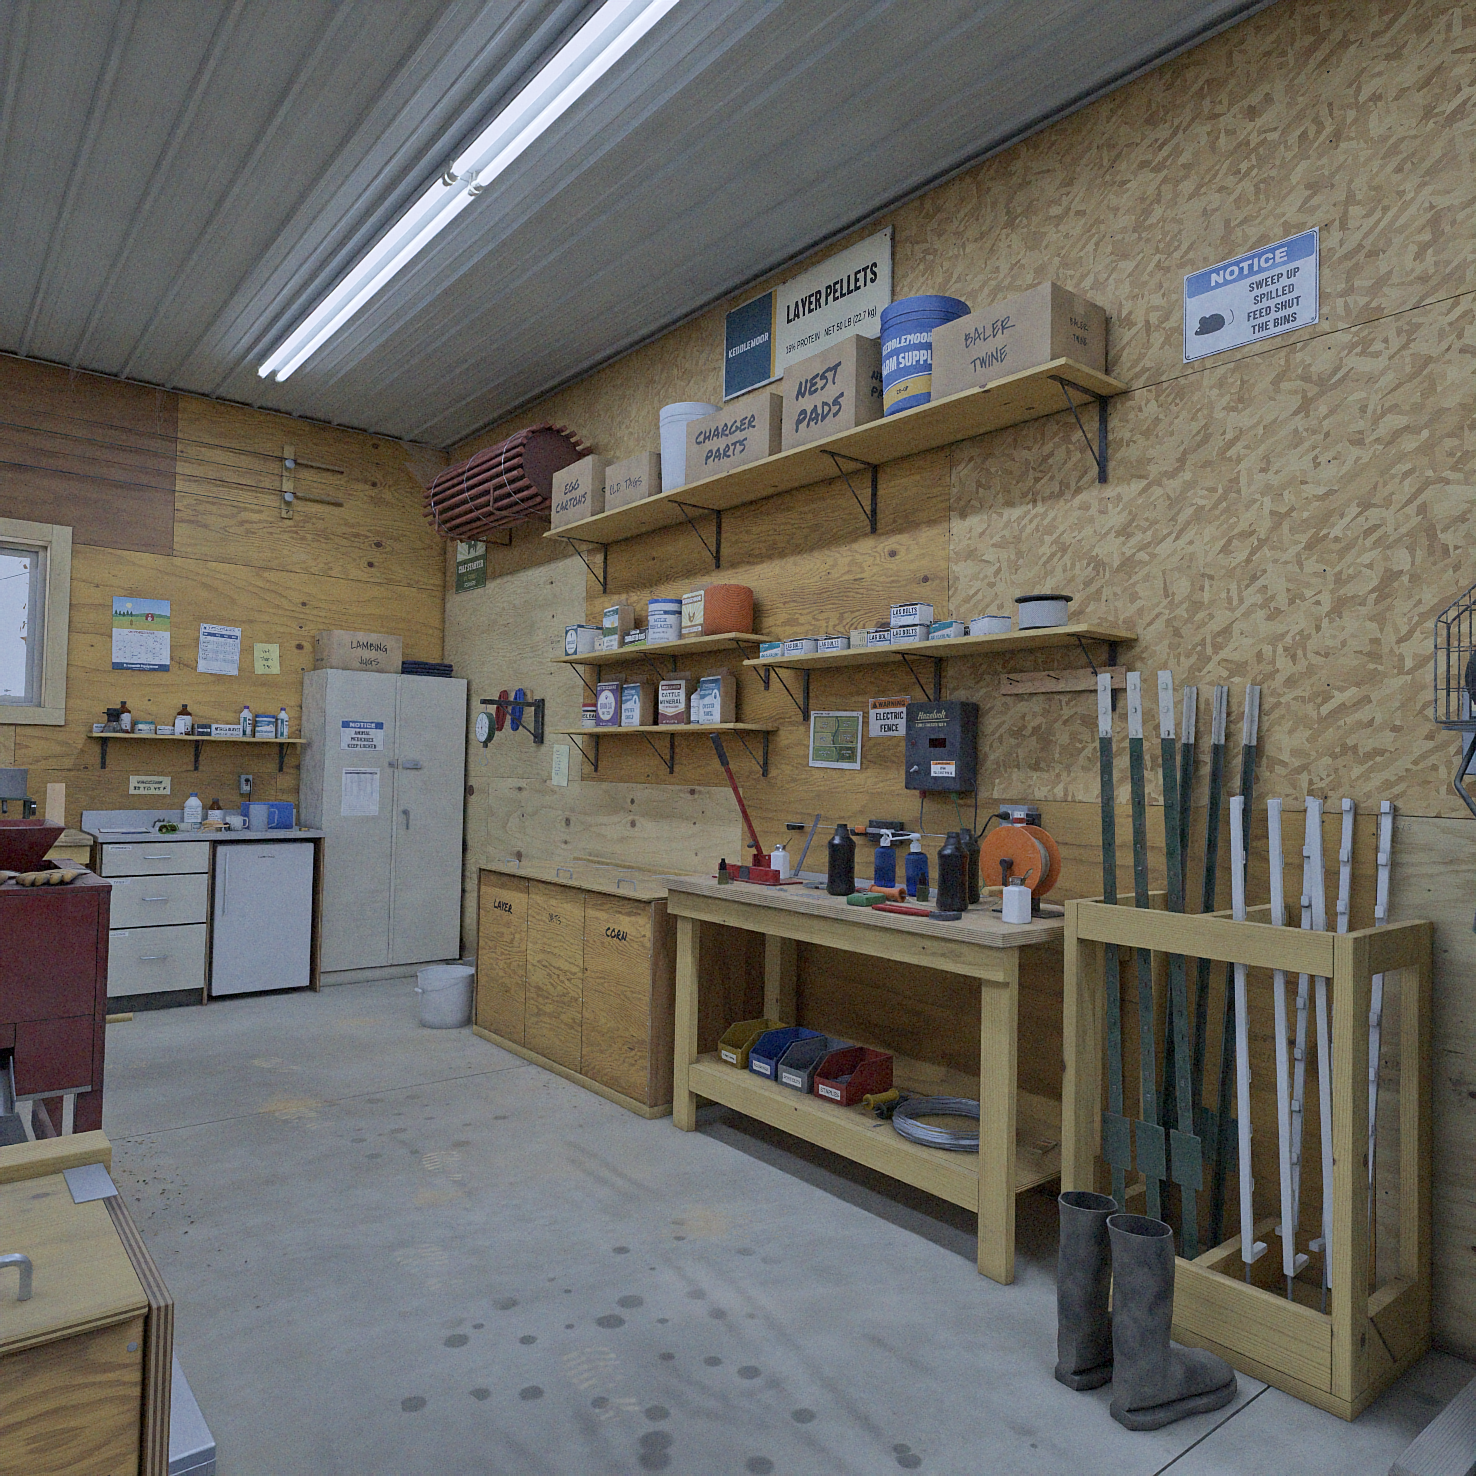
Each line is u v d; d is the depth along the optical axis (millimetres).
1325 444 2645
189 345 5304
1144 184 3062
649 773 4969
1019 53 3028
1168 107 3011
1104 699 2598
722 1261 2740
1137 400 3056
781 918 3292
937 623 3384
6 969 2606
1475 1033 2352
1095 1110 2930
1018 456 3377
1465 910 2375
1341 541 2608
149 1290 969
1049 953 3222
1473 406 2397
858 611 3919
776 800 4245
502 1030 4771
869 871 3827
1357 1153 2137
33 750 5484
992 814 3253
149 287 4656
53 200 3944
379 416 6331
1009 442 3407
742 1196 3160
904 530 3752
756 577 4395
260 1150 3449
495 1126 3725
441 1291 2553
